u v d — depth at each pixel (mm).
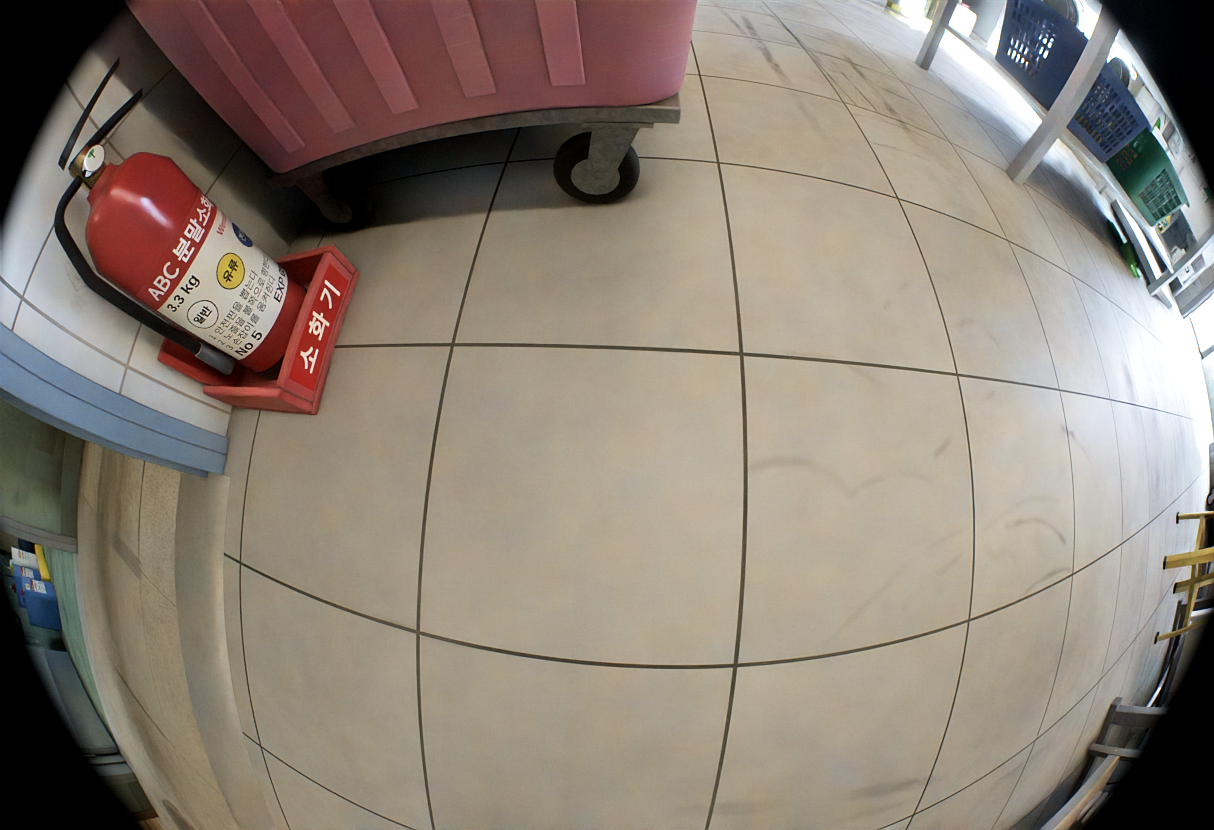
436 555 333
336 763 250
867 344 378
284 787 219
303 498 353
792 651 292
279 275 332
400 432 371
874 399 359
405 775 254
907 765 224
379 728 273
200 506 346
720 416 362
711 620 307
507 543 336
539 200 455
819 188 451
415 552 335
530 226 442
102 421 159
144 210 125
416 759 263
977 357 367
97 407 151
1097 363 350
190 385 312
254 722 254
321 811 214
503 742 274
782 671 286
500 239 438
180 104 159
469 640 308
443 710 284
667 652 300
